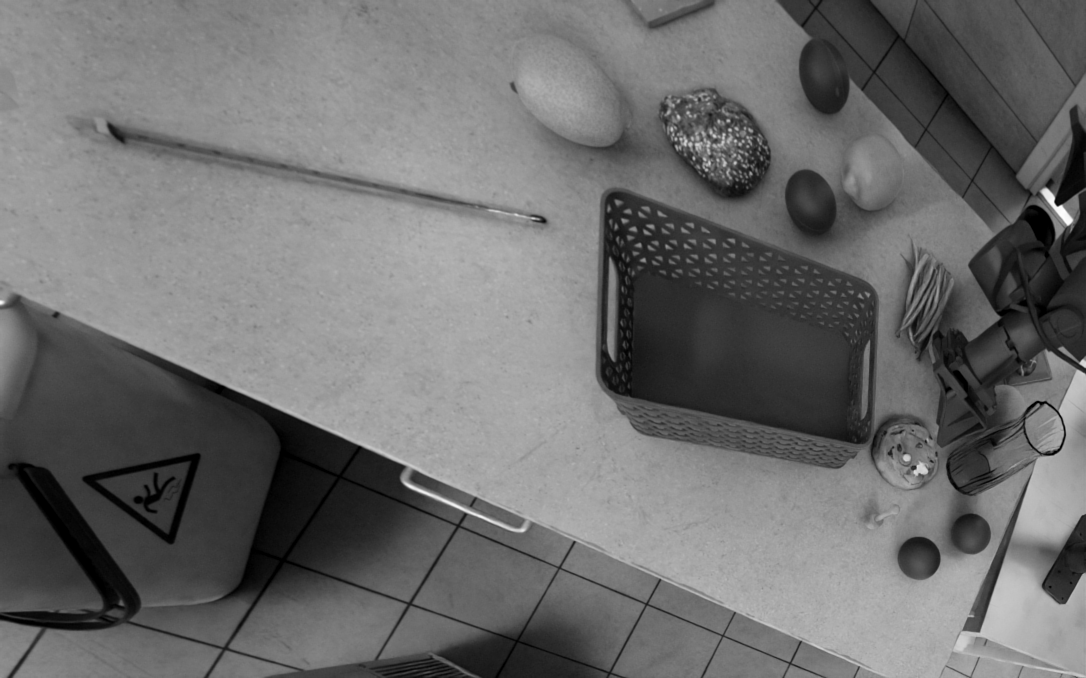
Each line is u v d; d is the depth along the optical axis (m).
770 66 0.532
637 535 0.507
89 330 0.708
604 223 0.385
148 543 0.654
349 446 0.874
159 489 0.651
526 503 0.456
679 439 0.515
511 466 0.448
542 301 0.449
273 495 0.828
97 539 0.569
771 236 0.550
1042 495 0.886
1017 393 0.673
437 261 0.408
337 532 0.875
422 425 0.413
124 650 0.752
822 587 0.616
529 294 0.443
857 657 0.647
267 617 0.835
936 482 0.688
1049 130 1.433
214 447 0.710
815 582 0.610
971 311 0.695
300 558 0.852
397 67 0.383
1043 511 0.890
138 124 0.318
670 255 0.462
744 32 0.515
